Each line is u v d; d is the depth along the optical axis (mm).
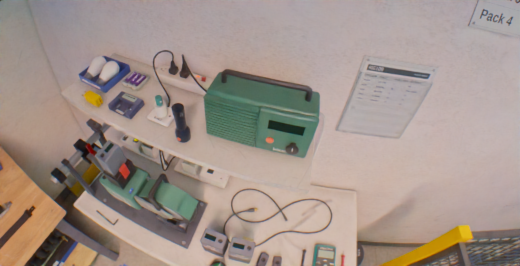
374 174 728
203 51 691
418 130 593
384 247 1034
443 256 343
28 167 929
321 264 504
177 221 610
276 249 583
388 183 734
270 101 476
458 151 580
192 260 528
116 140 1235
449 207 721
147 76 728
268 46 619
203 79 686
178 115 474
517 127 470
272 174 452
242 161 481
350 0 507
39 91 1063
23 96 950
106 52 856
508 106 460
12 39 879
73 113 1326
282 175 450
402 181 710
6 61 847
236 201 759
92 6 772
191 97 667
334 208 723
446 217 762
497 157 538
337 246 577
